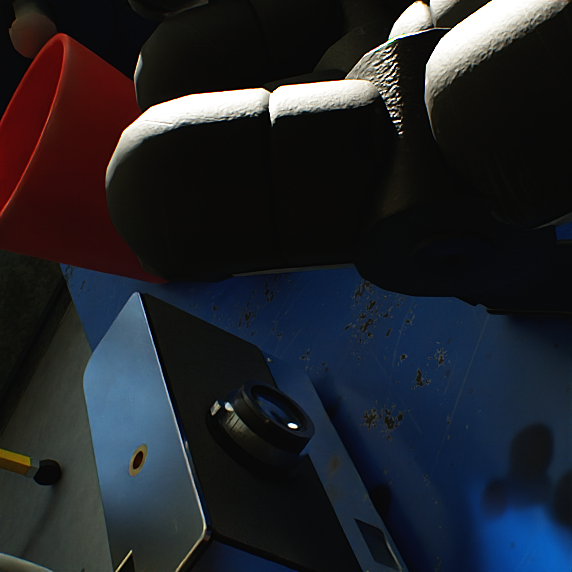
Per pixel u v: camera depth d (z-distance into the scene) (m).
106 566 2.270
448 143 0.082
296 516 0.267
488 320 0.302
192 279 0.096
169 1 0.147
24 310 3.289
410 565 0.291
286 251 0.090
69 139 0.445
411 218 0.085
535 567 0.253
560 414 0.265
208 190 0.087
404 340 0.333
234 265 0.092
